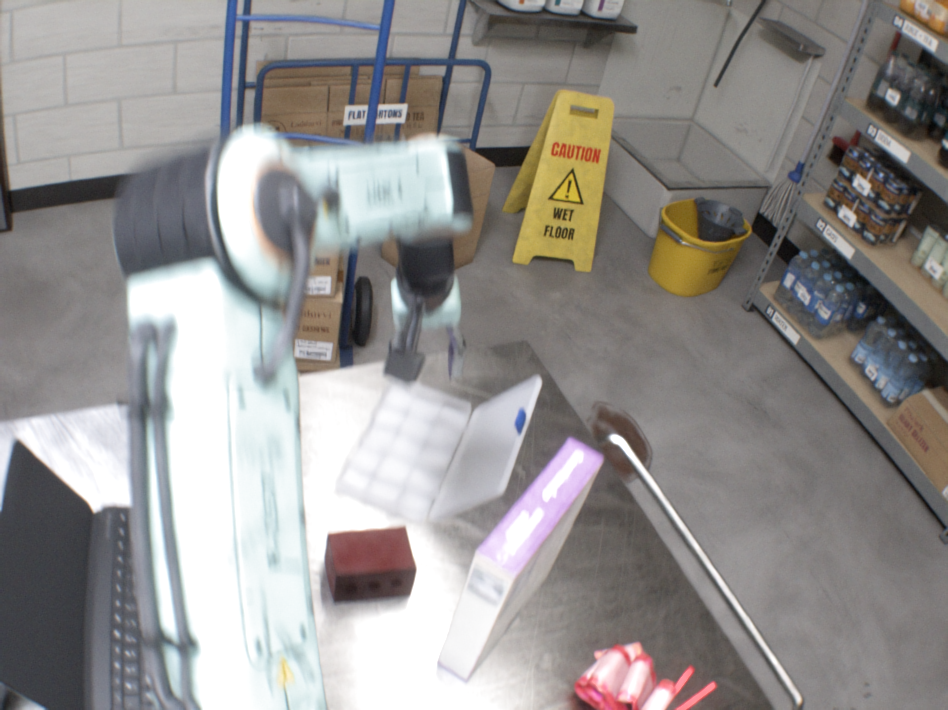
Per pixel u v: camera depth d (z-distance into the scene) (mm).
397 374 554
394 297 621
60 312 2157
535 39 2972
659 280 2878
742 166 3320
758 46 3136
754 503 2141
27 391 1904
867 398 2447
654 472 2163
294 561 277
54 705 515
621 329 2635
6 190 2288
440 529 792
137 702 572
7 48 2060
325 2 2509
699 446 2277
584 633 728
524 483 861
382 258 2670
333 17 2562
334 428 866
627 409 2339
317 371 1955
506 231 2957
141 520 250
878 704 1661
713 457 2253
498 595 565
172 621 249
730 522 2070
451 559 767
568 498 607
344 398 904
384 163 391
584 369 2440
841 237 2419
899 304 2240
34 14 2035
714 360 2611
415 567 693
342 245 348
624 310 2722
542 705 661
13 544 564
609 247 3021
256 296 272
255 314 274
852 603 1913
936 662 1777
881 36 2540
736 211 2882
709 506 2102
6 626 506
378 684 648
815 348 2603
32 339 2049
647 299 2804
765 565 1973
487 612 585
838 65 2774
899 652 1797
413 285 594
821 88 2883
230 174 256
